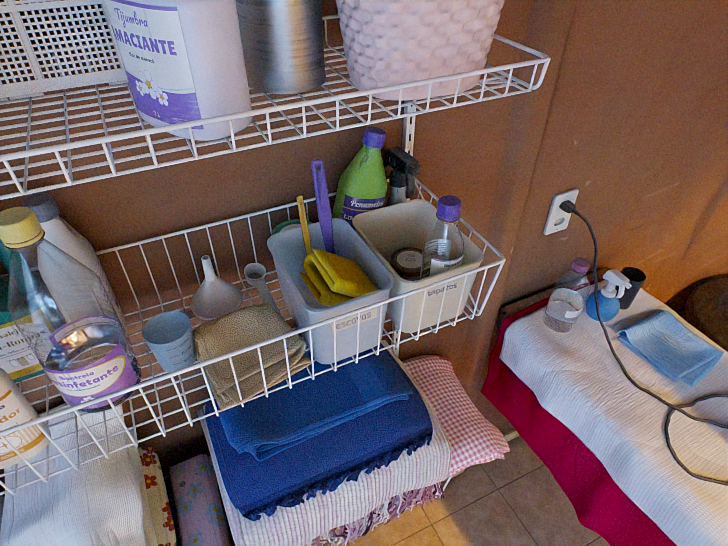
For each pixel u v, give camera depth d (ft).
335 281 2.225
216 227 2.755
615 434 3.531
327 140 2.741
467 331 4.585
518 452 6.556
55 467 2.740
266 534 2.790
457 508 5.996
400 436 3.018
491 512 5.959
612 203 4.394
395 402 3.137
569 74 3.252
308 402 3.040
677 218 5.103
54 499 2.624
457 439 3.698
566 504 6.033
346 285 2.237
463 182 3.408
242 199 2.723
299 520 2.850
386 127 2.863
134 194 2.440
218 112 1.500
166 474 3.858
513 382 4.555
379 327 2.325
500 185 3.568
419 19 1.600
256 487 2.783
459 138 3.158
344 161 2.873
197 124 1.397
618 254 4.998
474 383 5.054
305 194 2.888
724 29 3.675
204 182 2.566
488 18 1.710
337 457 2.895
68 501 2.588
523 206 3.702
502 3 1.760
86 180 1.401
